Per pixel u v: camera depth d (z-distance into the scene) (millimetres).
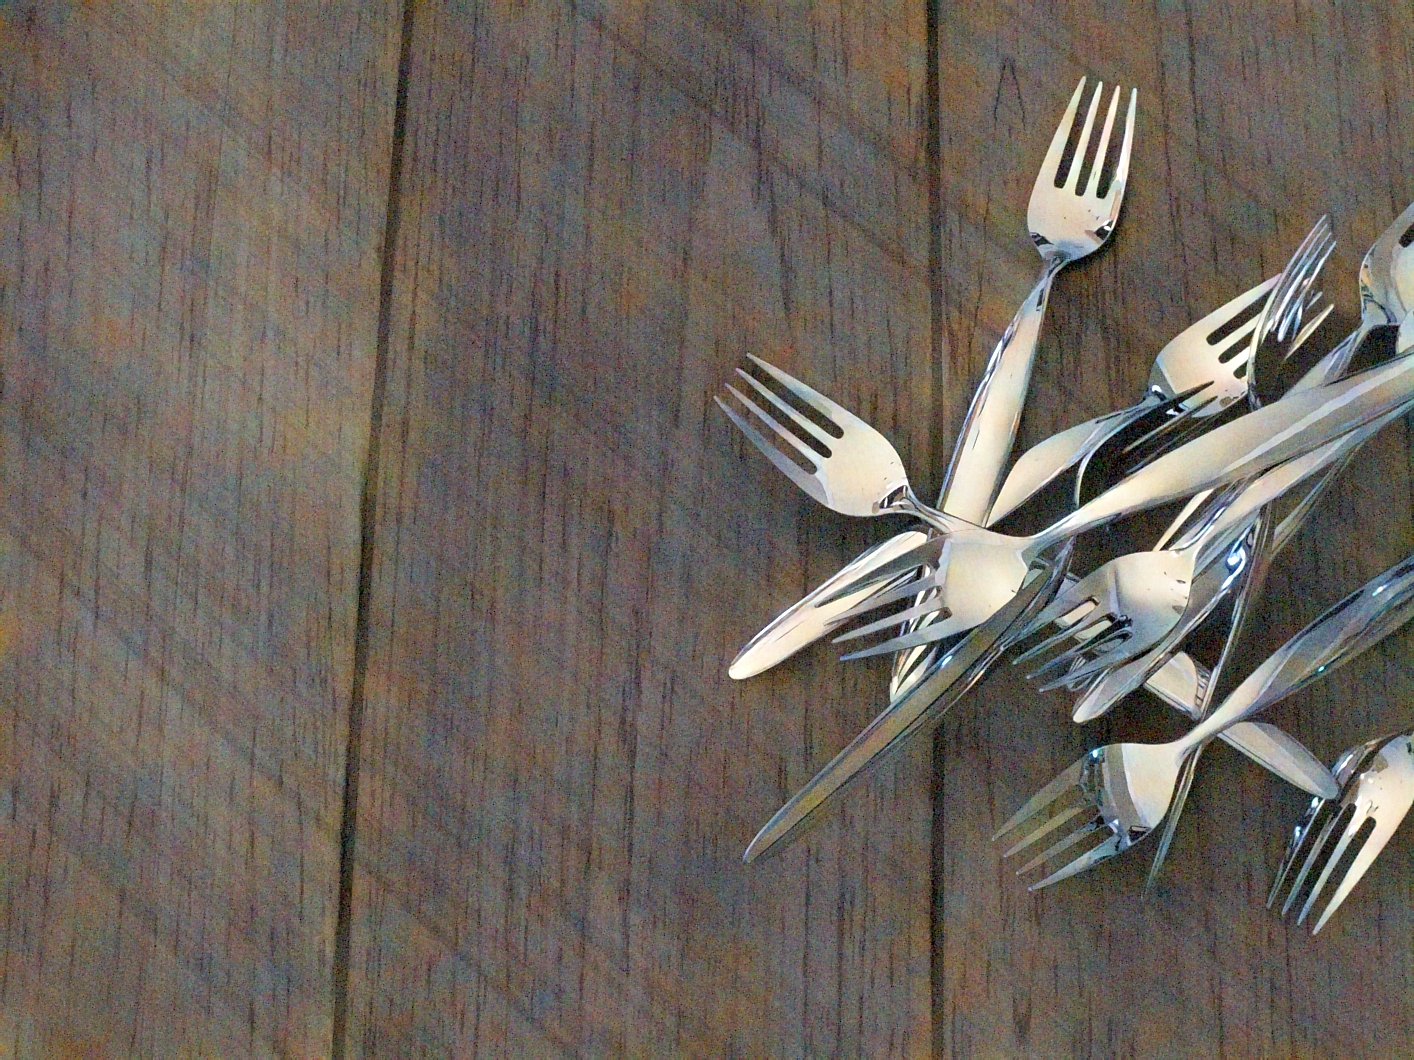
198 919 666
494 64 742
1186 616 657
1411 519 687
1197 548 655
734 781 672
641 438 704
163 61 748
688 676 682
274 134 738
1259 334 669
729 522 695
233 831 673
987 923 658
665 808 671
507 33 745
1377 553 685
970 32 739
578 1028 653
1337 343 704
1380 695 672
